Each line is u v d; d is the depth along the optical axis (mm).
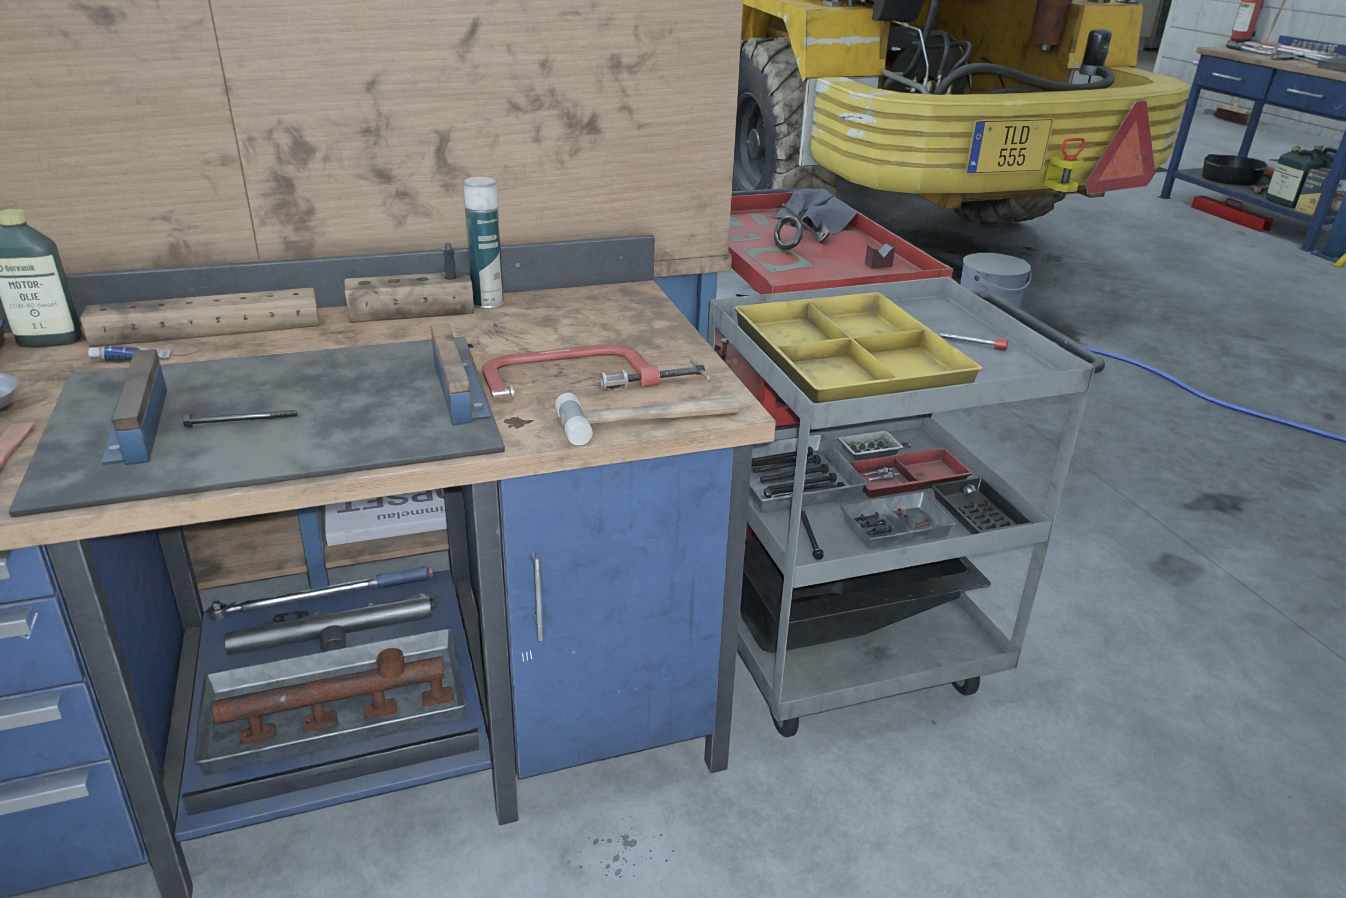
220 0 1737
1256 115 6028
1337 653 2482
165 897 1761
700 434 1607
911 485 2156
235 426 1545
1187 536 2906
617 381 1708
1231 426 3517
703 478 1679
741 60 4844
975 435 3402
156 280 1880
